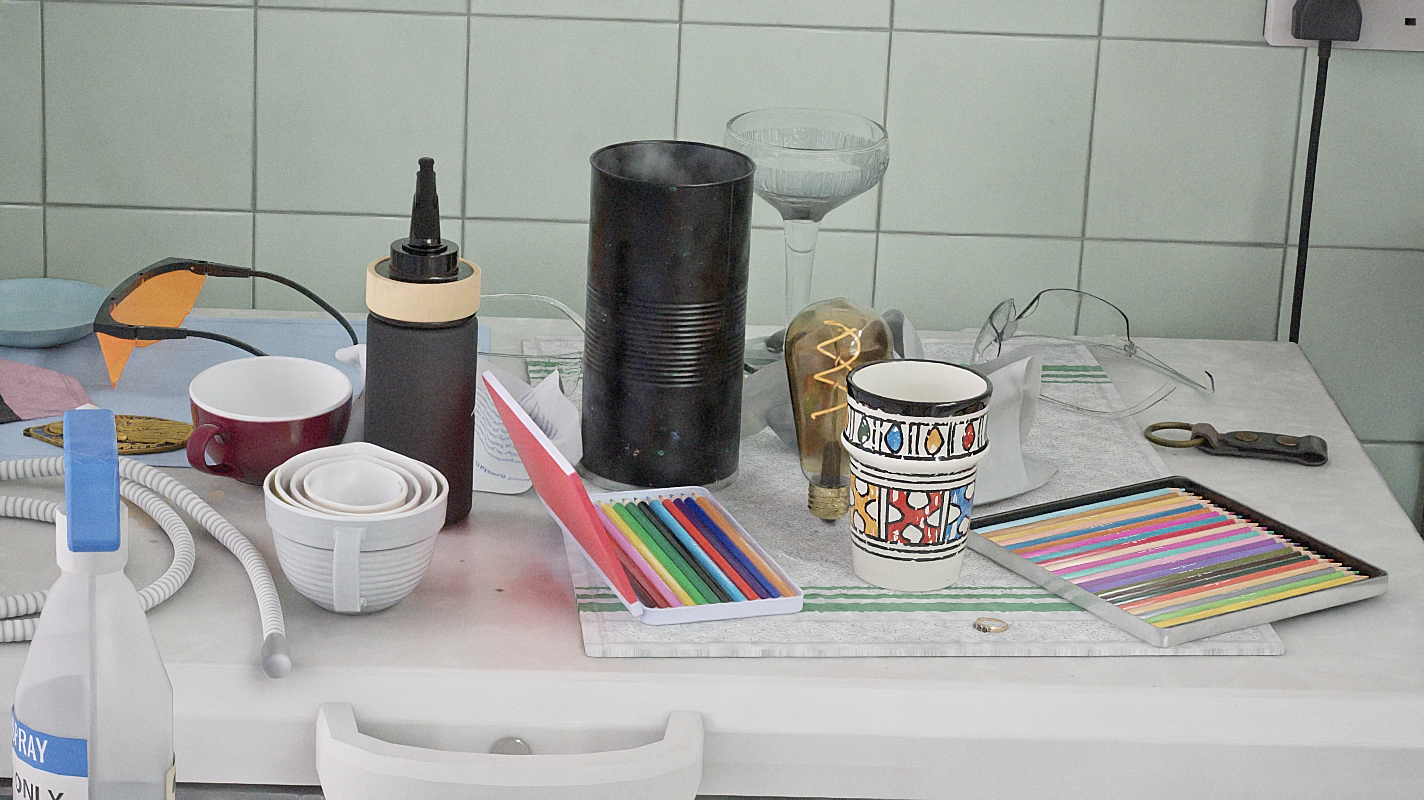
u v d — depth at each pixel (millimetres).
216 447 2196
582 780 1892
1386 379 2682
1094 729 1978
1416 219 2642
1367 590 2117
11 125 2569
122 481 2178
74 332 2426
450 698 1961
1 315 2491
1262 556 2156
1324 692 2000
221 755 1953
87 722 1680
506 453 2264
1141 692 1991
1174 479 2264
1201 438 2357
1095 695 1988
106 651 1681
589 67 2575
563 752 1962
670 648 2002
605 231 2184
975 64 2587
